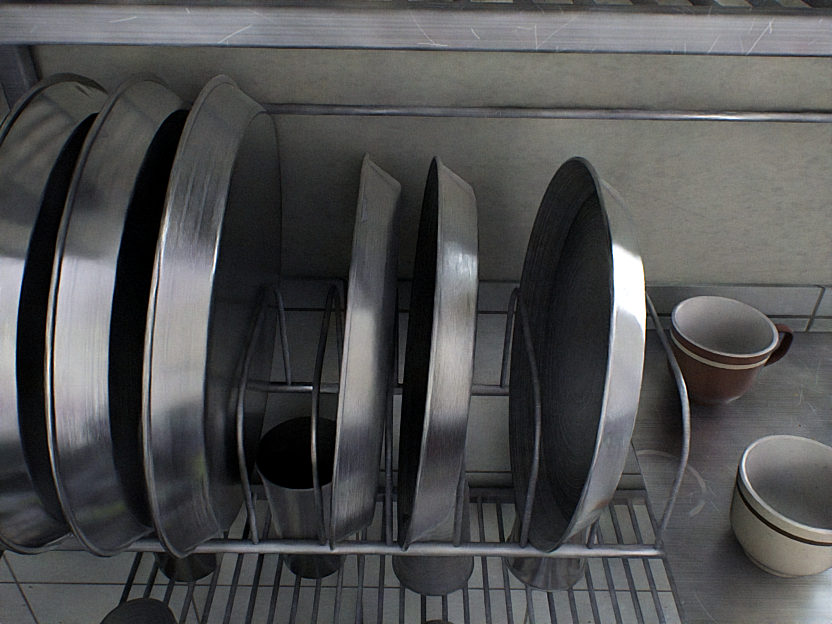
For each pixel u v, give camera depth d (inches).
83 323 13.20
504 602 35.71
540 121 21.92
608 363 14.23
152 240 15.48
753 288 25.05
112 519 15.27
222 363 15.26
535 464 17.06
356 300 14.53
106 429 13.83
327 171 22.89
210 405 14.35
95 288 13.30
